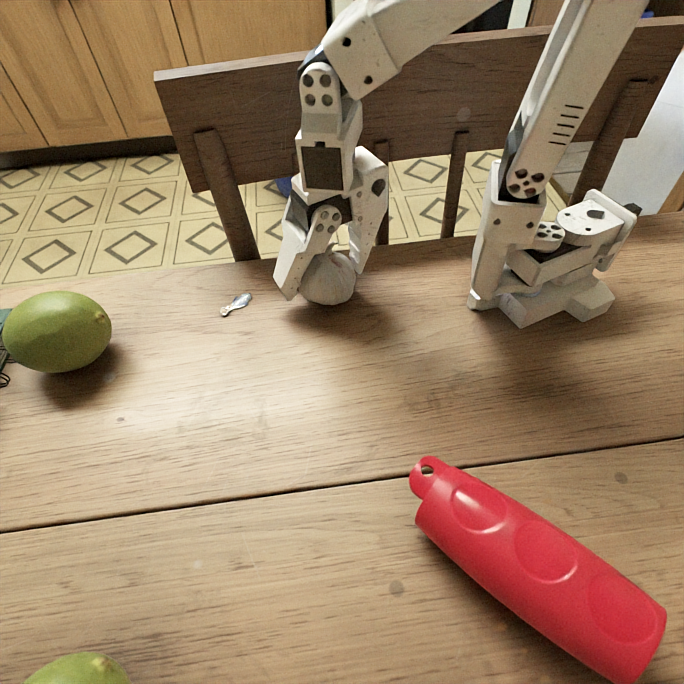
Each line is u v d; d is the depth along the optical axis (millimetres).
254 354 349
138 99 1791
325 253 348
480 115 381
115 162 2007
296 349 350
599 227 312
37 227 1727
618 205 317
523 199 284
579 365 330
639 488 273
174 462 296
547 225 313
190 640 234
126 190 1862
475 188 1770
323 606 241
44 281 1532
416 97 362
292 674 223
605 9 190
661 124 1319
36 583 254
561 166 1843
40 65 1658
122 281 407
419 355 342
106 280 409
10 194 1879
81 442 308
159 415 319
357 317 369
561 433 297
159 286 401
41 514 278
